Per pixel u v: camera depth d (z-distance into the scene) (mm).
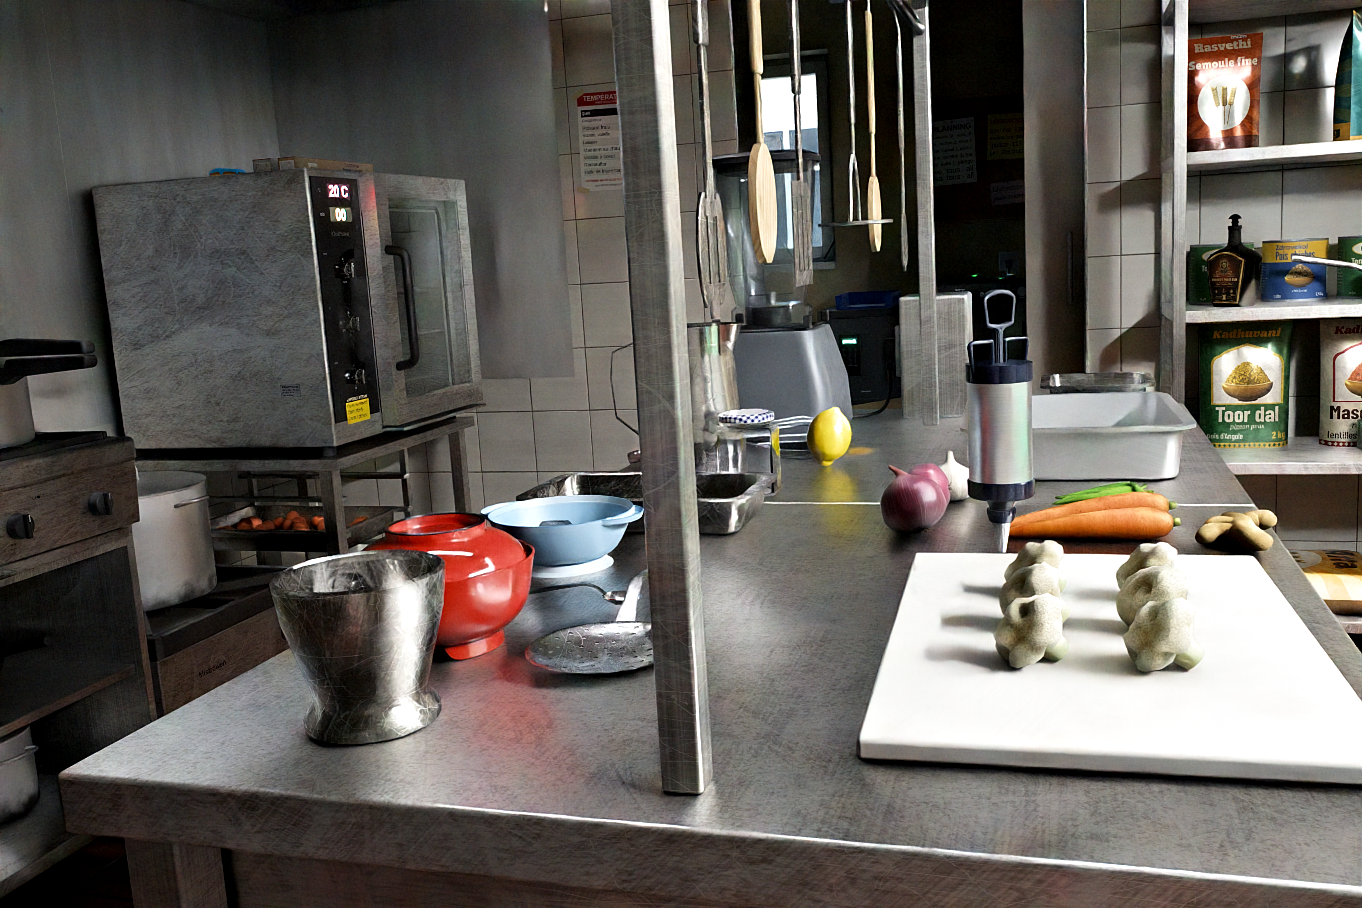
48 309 3157
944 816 614
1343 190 3186
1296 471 2958
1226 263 2990
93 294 3305
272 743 764
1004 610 858
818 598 1008
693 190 3700
